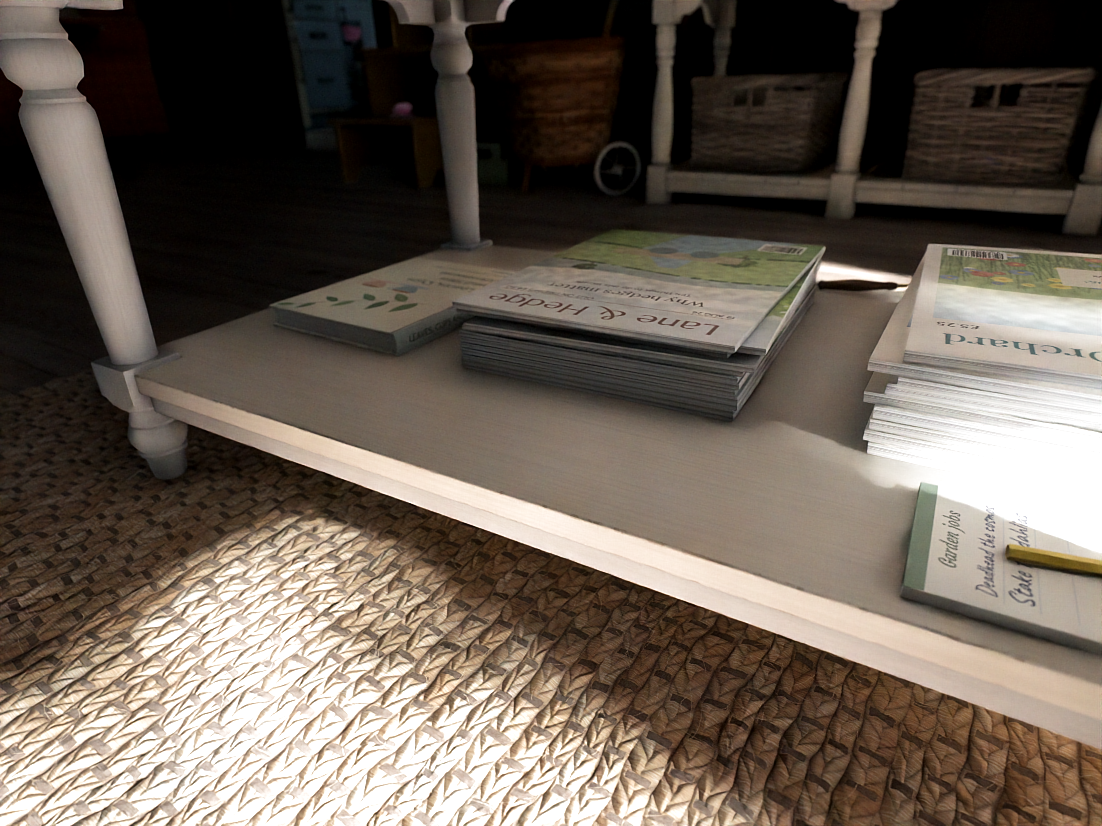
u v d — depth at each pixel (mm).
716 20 2083
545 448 462
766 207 1879
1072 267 549
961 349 405
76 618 501
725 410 484
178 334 1093
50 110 516
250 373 596
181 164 3340
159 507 627
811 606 332
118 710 426
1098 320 439
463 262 918
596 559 406
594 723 407
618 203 2007
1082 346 402
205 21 3481
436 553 553
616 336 511
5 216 2152
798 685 425
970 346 408
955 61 1919
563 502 403
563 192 2217
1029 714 304
